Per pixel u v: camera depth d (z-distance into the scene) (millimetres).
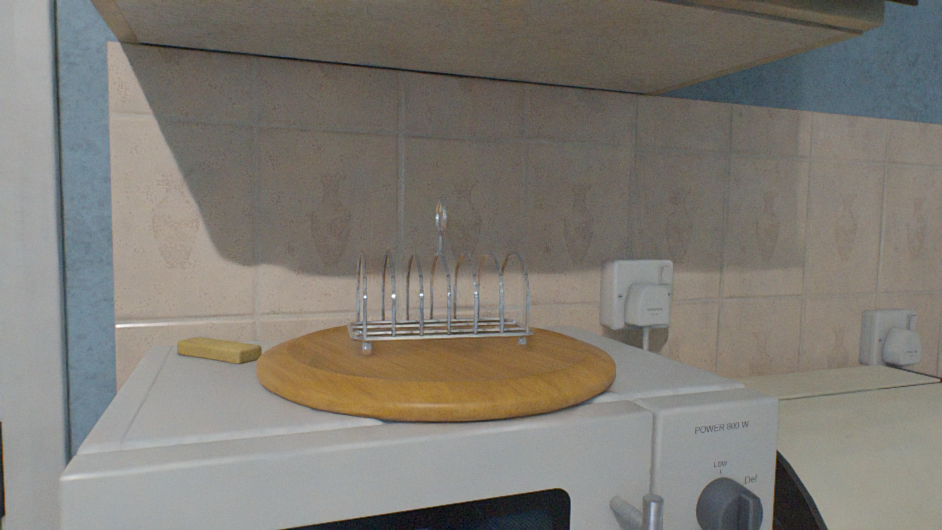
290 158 641
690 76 680
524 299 746
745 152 843
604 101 762
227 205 624
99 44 582
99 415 606
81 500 292
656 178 797
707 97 824
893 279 961
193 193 612
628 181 783
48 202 566
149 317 607
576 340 523
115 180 588
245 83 621
